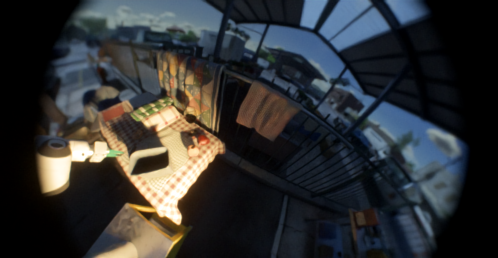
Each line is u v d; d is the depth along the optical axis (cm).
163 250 21.0
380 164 54.3
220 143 75.7
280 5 284.7
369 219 39.6
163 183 37.1
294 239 85.0
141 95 66.4
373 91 398.0
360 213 50.0
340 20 211.7
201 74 55.2
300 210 118.9
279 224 97.2
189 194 89.0
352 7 121.1
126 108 51.2
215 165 128.6
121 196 48.0
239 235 76.7
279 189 130.9
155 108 53.2
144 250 16.6
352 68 448.5
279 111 53.4
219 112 76.7
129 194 54.4
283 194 132.0
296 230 94.7
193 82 60.8
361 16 119.3
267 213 104.6
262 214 102.0
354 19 151.6
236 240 71.9
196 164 53.1
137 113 44.0
